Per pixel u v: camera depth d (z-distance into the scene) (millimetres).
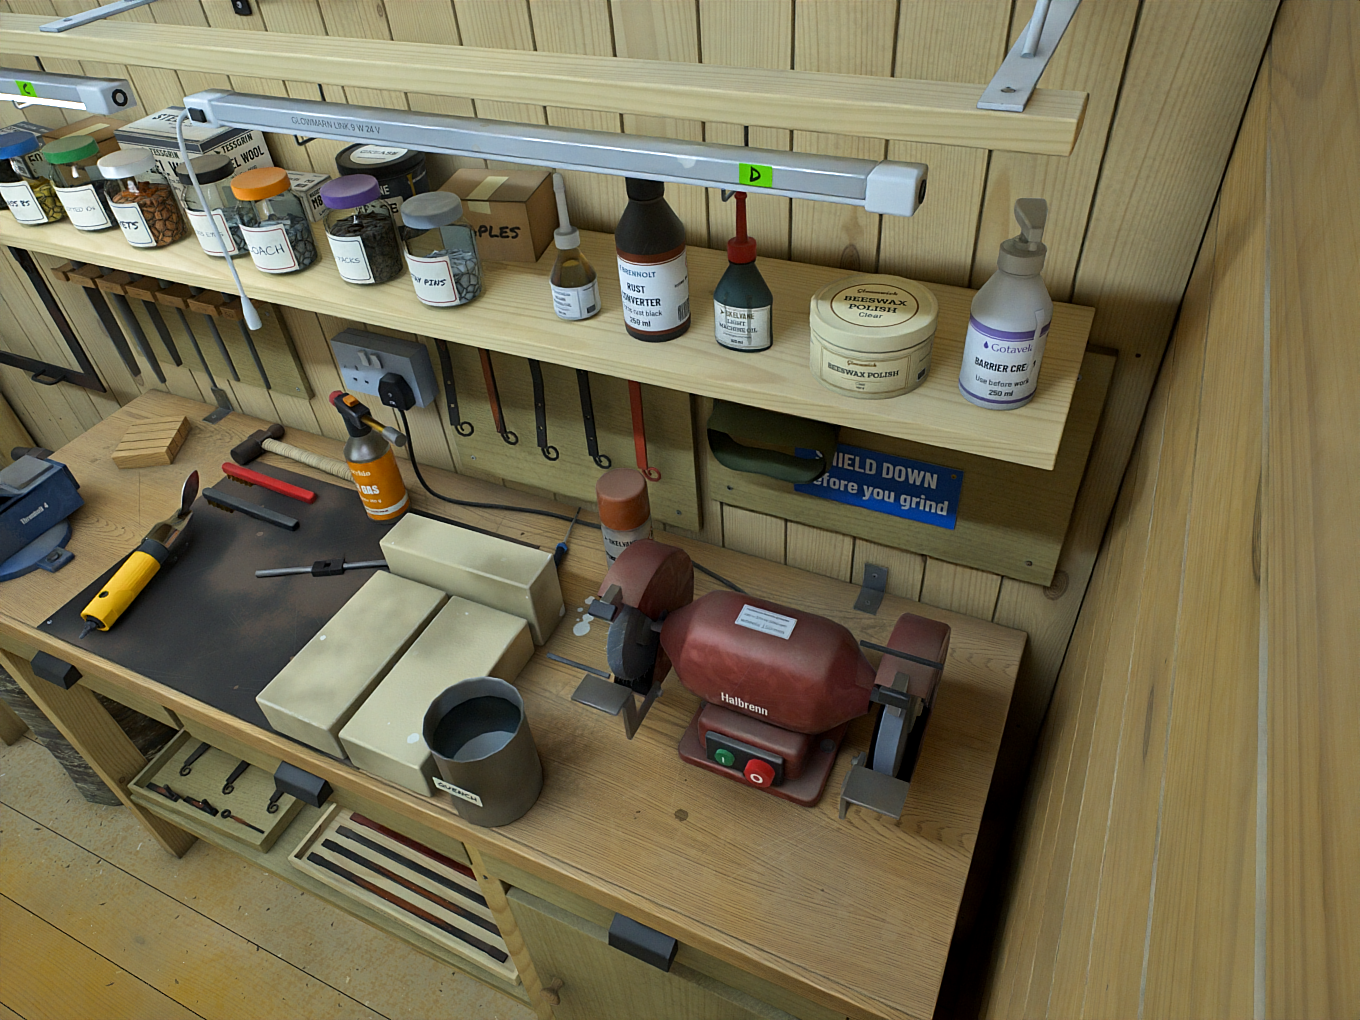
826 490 1138
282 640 1234
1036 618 1147
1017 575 1095
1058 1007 480
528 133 633
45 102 825
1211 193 768
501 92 602
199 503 1465
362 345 1329
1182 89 731
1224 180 751
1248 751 261
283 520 1395
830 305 781
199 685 1185
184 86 1206
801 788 1003
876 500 1113
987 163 832
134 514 1459
